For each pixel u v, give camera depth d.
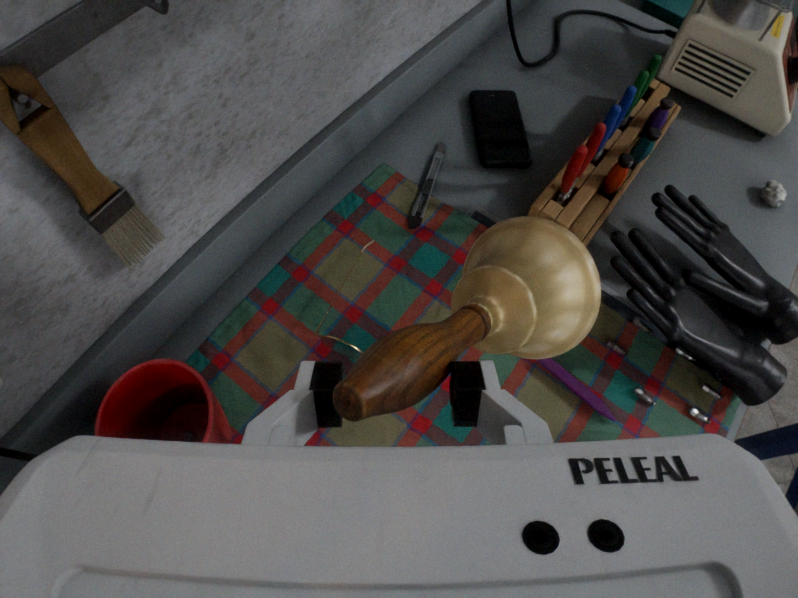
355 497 0.108
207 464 0.115
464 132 0.646
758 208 0.603
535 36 0.750
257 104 0.441
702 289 0.483
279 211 0.551
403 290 0.537
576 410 0.480
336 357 0.502
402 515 0.104
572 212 0.520
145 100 0.336
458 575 0.092
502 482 0.112
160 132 0.366
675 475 0.111
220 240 0.490
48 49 0.252
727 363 0.443
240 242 0.522
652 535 0.098
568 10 0.789
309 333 0.514
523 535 0.099
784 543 0.093
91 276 0.388
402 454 0.120
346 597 0.090
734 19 0.573
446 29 0.643
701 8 0.577
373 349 0.154
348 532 0.100
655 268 0.486
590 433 0.469
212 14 0.339
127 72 0.310
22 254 0.318
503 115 0.641
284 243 0.564
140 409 0.423
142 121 0.345
